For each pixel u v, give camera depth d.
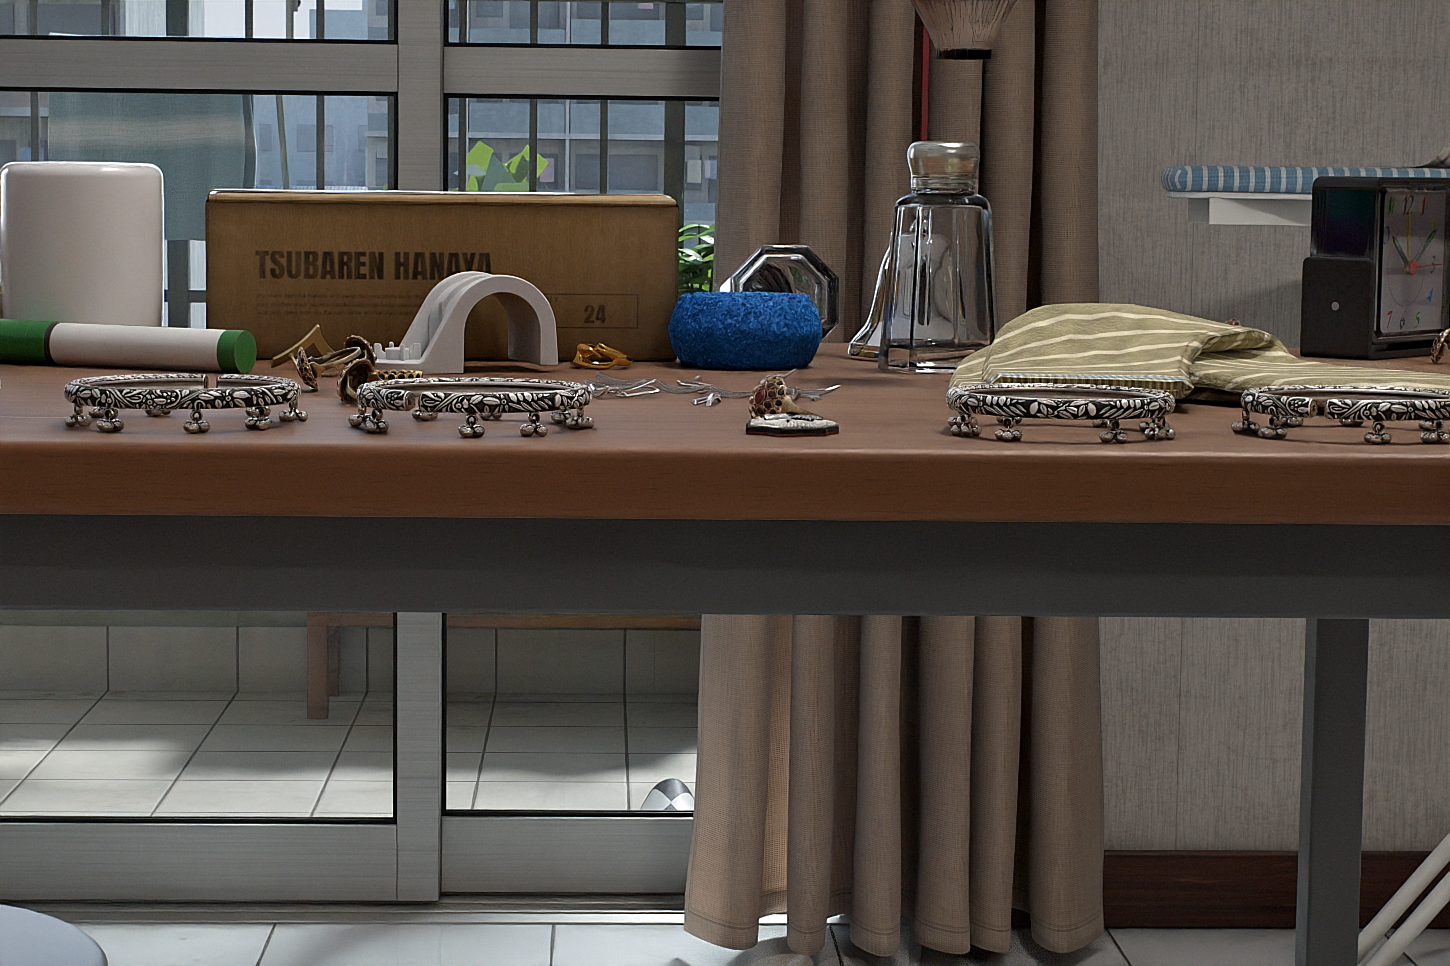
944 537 0.943
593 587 0.941
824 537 0.942
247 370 1.195
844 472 0.903
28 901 3.328
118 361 1.208
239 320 1.269
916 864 3.185
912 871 3.205
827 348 1.404
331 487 0.897
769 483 0.902
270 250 1.267
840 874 3.235
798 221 3.176
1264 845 3.293
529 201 1.276
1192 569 0.947
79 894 3.318
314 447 0.897
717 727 3.101
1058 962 3.140
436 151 3.249
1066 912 3.090
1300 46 3.206
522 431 0.931
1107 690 3.269
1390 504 0.909
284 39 3.238
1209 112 3.209
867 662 3.061
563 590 0.940
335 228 1.269
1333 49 3.207
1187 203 3.218
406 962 3.109
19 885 3.315
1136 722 3.274
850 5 3.143
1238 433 0.972
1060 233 3.024
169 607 0.937
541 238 1.279
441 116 3.257
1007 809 3.072
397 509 0.899
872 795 3.061
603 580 0.941
